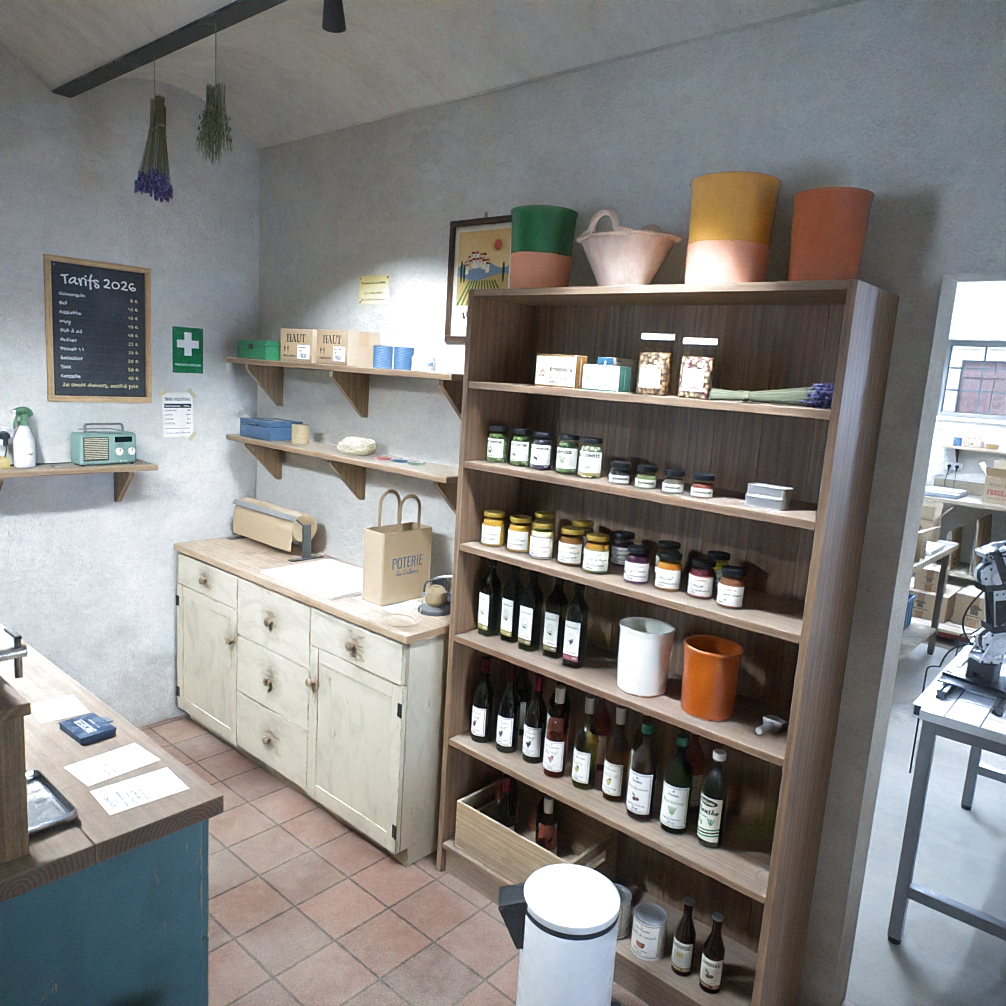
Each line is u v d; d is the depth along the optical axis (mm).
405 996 2274
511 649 2586
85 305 3295
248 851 2890
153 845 1463
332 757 3016
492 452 2575
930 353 1941
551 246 2411
